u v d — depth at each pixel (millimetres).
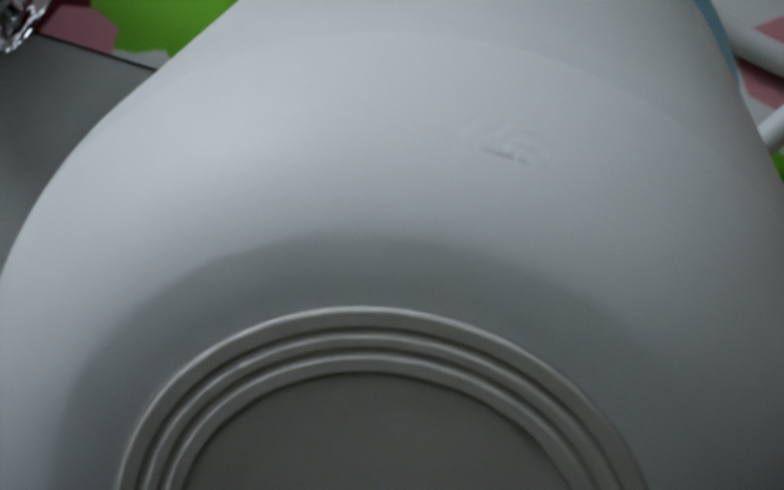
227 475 95
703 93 106
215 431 93
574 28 101
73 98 291
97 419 94
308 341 89
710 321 87
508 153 86
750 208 92
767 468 90
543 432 89
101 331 92
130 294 90
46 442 96
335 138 87
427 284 86
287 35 96
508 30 95
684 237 87
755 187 95
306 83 90
